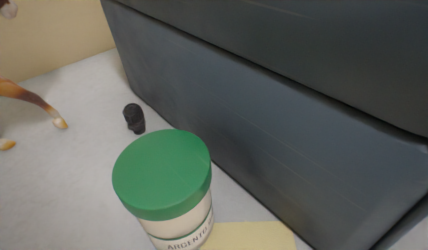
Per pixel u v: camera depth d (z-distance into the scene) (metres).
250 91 0.118
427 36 0.058
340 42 0.074
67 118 0.253
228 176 0.191
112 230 0.163
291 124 0.107
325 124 0.093
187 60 0.149
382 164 0.083
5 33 0.290
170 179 0.114
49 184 0.193
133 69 0.236
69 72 0.324
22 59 0.314
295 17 0.081
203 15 0.116
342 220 0.114
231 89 0.129
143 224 0.126
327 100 0.090
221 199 0.177
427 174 0.078
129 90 0.286
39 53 0.324
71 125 0.244
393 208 0.093
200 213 0.129
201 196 0.116
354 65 0.074
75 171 0.201
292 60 0.090
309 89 0.094
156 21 0.158
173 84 0.182
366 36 0.068
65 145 0.224
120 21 0.200
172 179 0.114
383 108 0.074
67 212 0.174
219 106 0.147
